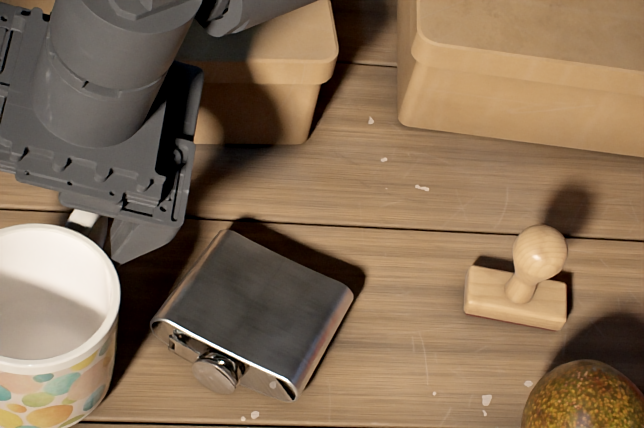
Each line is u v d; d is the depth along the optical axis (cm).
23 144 58.5
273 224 78.9
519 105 83.1
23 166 58.6
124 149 60.2
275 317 71.8
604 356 77.1
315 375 73.0
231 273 73.3
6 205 76.5
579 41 80.3
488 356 75.7
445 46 78.1
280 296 72.8
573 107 83.1
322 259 78.0
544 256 71.8
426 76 81.1
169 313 70.7
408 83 82.8
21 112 59.1
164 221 61.2
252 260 74.2
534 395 68.8
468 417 73.0
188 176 62.8
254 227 78.6
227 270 73.4
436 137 85.5
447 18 79.6
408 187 82.5
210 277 72.8
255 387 71.1
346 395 72.6
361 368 73.8
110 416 69.4
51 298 70.8
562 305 76.8
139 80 54.7
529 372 75.5
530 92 82.0
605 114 83.5
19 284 69.2
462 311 77.4
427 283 78.2
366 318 75.9
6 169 58.9
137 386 70.7
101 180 59.5
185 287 72.1
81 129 58.1
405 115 84.4
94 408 68.0
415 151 84.5
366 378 73.5
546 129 84.9
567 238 82.2
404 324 76.1
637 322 79.1
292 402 71.7
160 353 72.2
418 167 83.7
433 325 76.4
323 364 73.5
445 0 80.5
